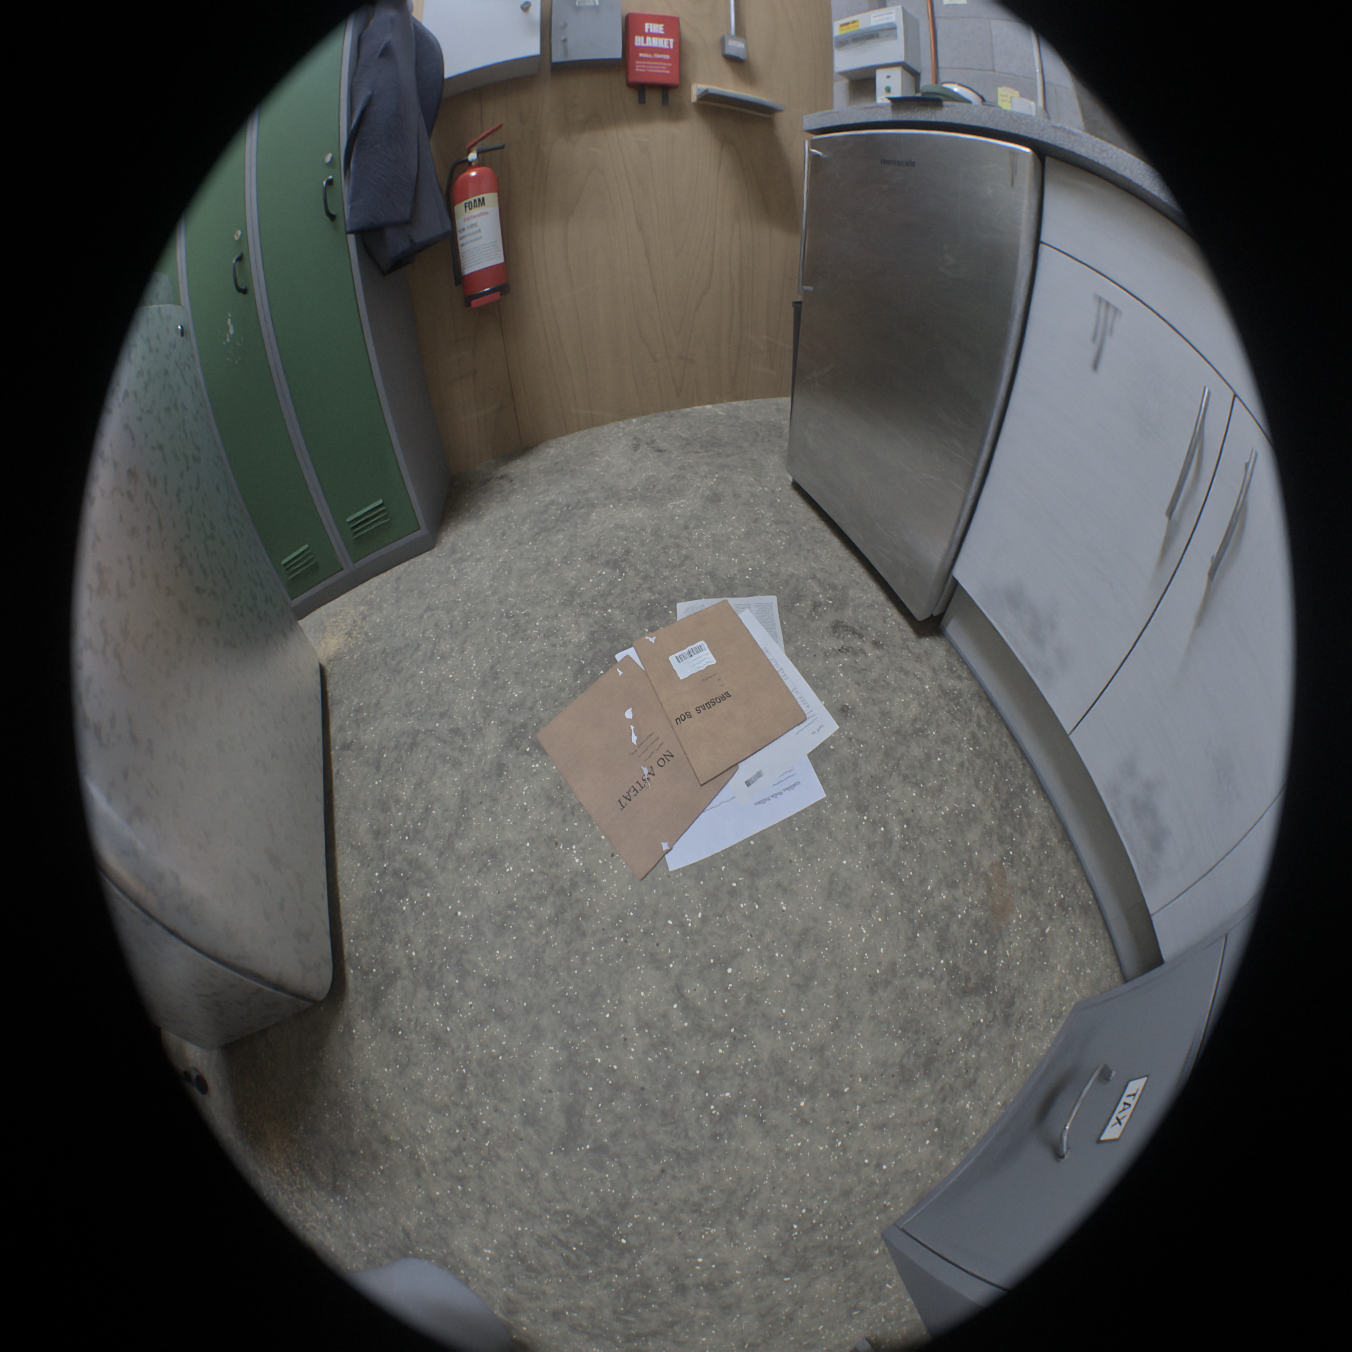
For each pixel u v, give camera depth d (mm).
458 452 1206
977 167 228
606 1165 271
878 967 414
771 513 1010
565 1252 173
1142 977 144
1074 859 427
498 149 570
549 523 1002
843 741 625
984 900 437
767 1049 368
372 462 735
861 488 790
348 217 329
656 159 808
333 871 452
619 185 840
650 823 552
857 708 661
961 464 519
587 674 713
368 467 736
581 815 560
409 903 452
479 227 673
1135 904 262
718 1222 219
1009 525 485
